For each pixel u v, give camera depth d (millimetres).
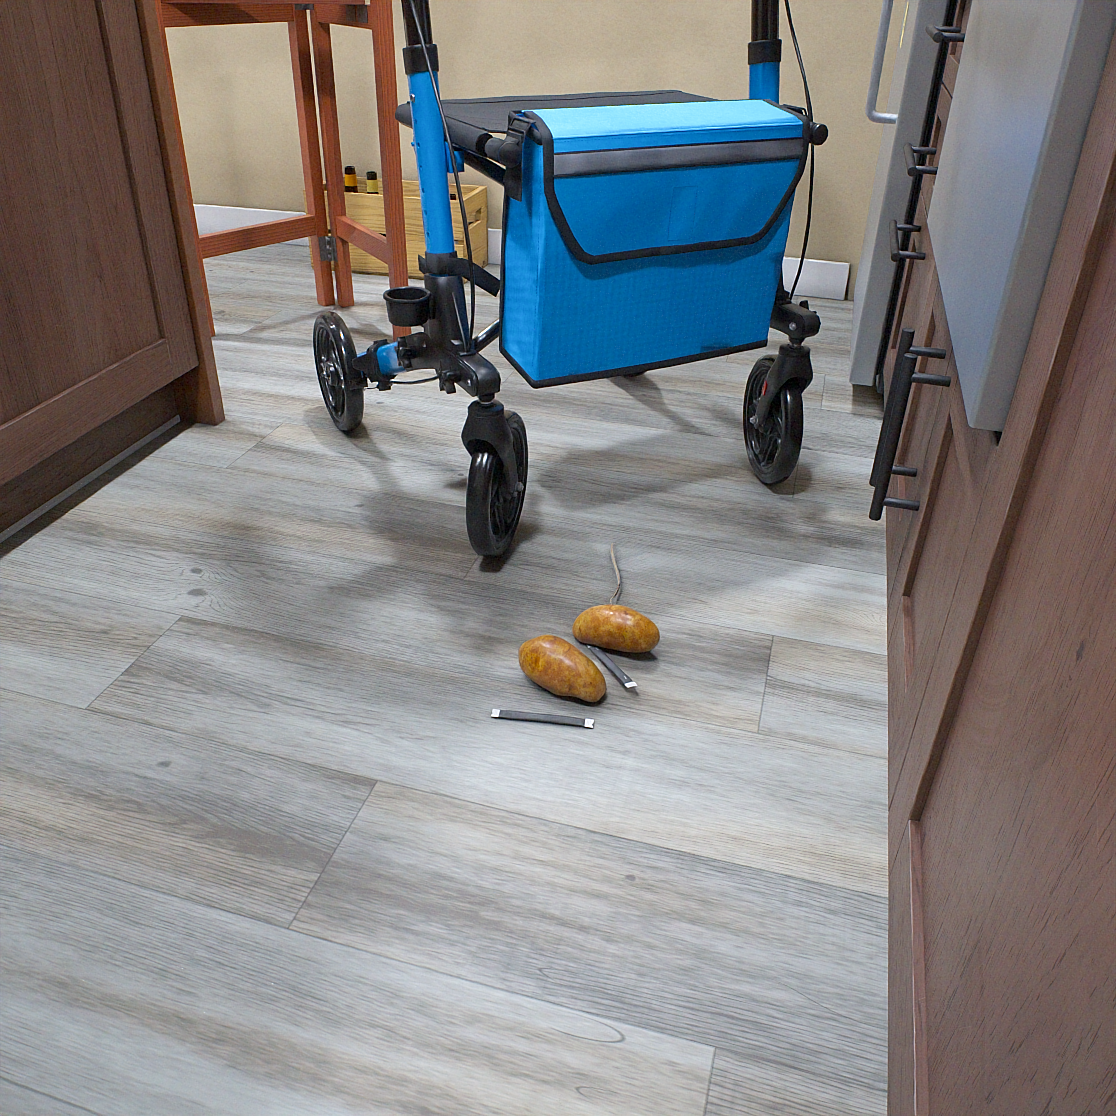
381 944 798
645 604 1225
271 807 923
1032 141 538
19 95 1151
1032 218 532
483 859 876
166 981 763
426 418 1691
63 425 1312
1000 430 600
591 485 1493
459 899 838
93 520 1373
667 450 1603
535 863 874
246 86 2472
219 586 1238
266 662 1110
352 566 1285
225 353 1943
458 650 1137
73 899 826
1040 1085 355
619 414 1723
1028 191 529
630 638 1097
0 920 805
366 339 2026
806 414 1742
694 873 867
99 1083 690
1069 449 468
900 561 984
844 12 2025
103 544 1319
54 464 1394
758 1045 729
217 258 2536
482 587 1249
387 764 976
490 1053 720
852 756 999
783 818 925
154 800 926
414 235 2338
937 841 615
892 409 874
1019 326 564
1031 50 584
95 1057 707
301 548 1320
